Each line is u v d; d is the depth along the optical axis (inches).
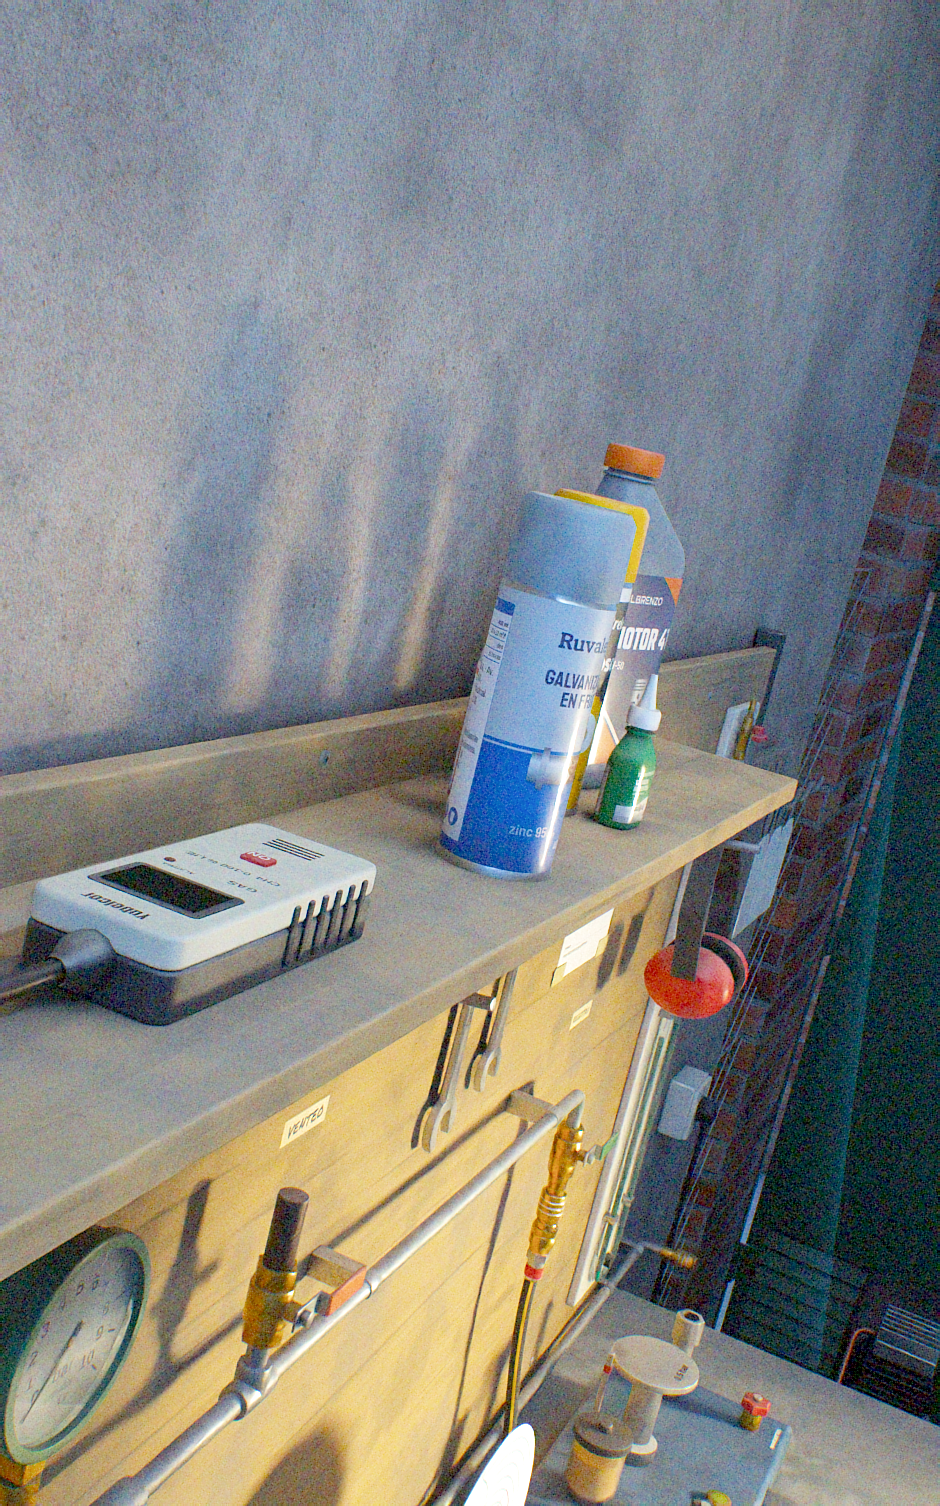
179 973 22.65
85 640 28.98
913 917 140.09
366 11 31.41
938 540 133.78
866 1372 104.95
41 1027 21.76
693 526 63.76
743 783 51.46
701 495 63.51
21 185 24.17
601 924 63.44
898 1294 115.03
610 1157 76.93
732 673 71.86
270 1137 39.82
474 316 39.86
